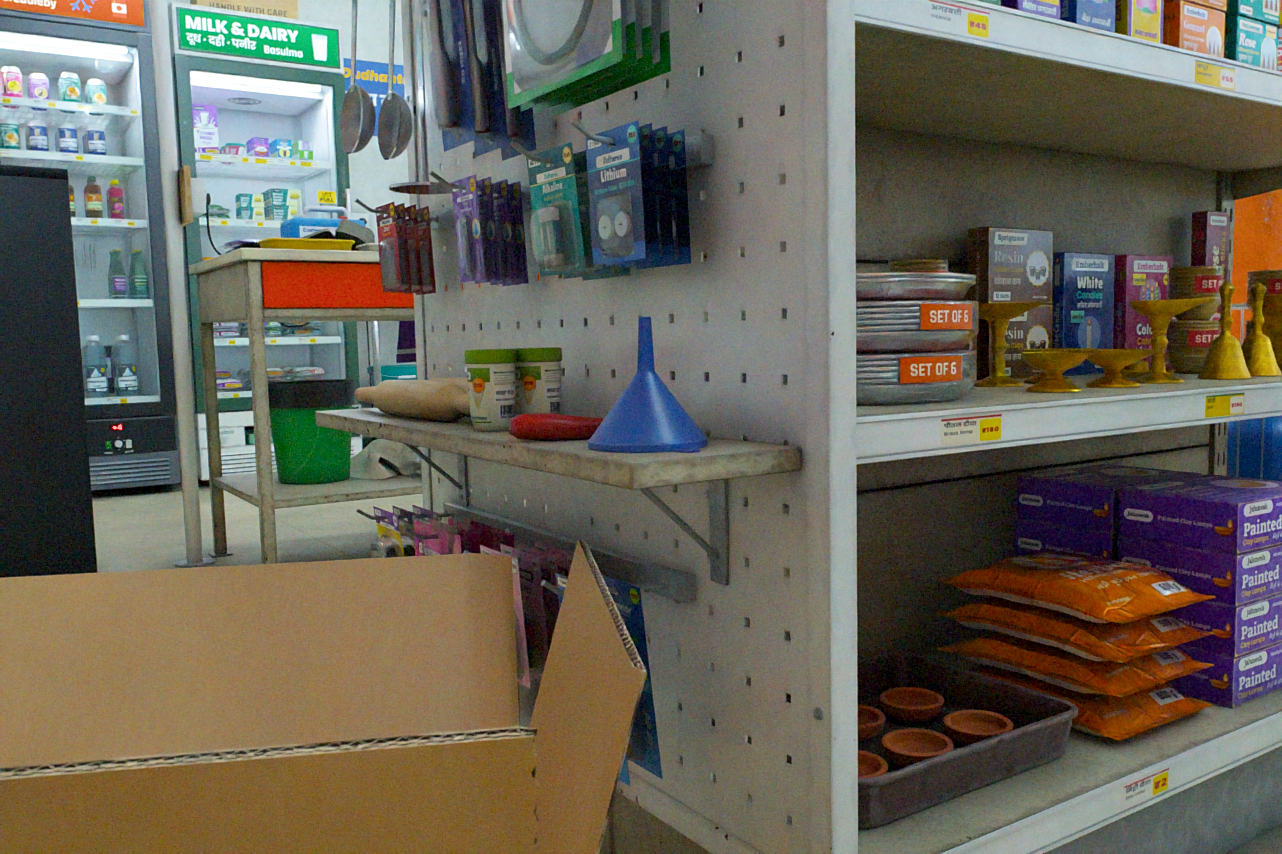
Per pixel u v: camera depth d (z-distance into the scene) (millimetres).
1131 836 1064
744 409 847
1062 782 990
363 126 1225
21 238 2566
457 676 804
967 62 973
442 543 1143
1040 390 1065
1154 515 1229
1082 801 958
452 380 1205
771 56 790
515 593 1002
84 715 757
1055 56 944
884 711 1174
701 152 851
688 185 888
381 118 1307
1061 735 1035
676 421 793
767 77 795
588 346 1046
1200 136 1382
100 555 2976
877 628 1348
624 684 477
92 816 373
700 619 919
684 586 915
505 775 394
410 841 401
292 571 844
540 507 1158
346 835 395
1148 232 1615
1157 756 1046
